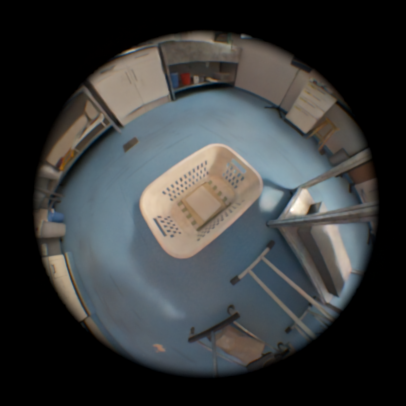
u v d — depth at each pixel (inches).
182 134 32.87
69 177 31.13
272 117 39.72
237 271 20.96
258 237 23.13
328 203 25.35
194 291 19.57
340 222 5.65
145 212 14.77
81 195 26.98
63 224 21.69
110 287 18.01
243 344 9.90
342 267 10.20
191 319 16.85
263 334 13.77
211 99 43.90
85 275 17.80
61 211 24.71
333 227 13.54
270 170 28.46
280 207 25.14
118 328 12.91
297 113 28.75
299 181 27.69
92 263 19.65
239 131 33.54
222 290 19.60
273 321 15.16
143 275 20.28
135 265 20.94
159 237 13.67
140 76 20.58
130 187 27.11
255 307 17.50
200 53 20.56
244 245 22.71
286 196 26.06
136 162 29.78
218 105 40.90
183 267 21.37
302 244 16.67
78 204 25.77
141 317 15.94
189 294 19.29
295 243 16.87
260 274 20.41
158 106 43.10
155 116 38.86
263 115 39.51
